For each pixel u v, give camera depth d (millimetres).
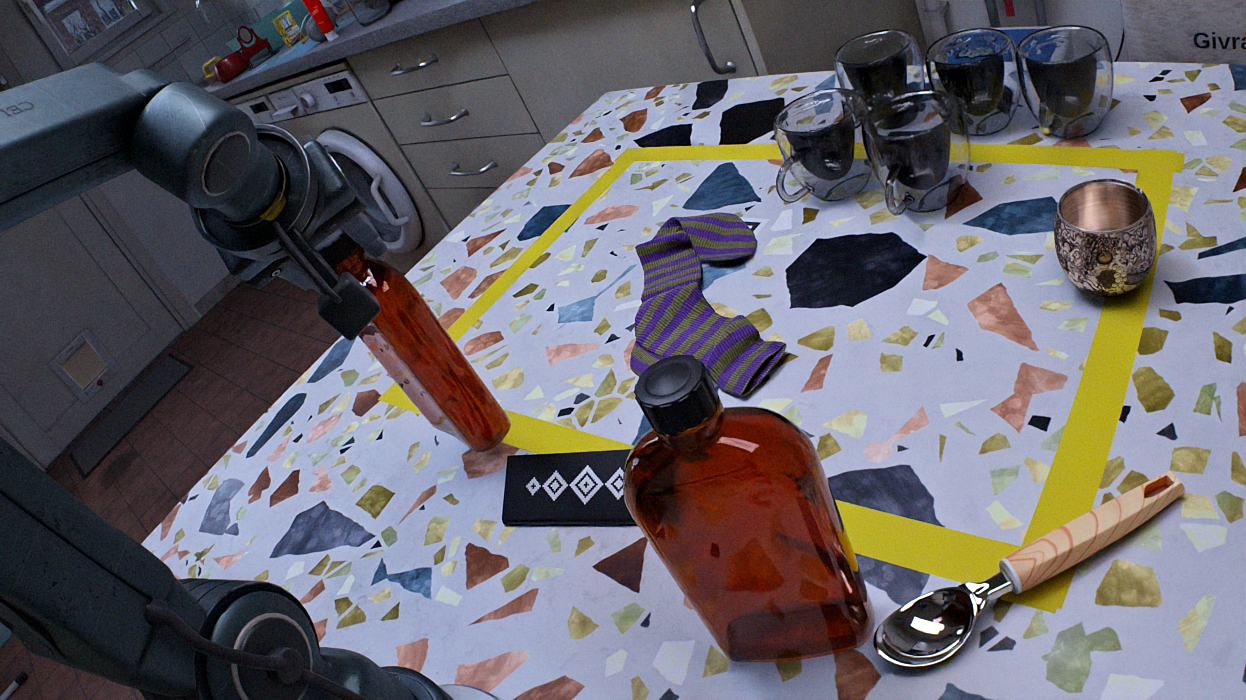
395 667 428
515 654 530
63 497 245
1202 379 453
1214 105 644
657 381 339
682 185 940
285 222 389
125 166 317
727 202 867
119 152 308
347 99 2054
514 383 775
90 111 282
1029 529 440
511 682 514
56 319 3127
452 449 736
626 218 934
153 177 313
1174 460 424
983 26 1499
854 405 575
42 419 3127
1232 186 560
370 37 1729
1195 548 378
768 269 744
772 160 898
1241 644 328
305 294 3209
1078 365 511
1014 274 603
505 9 1406
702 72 1298
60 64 3007
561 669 507
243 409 2665
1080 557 397
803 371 624
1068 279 573
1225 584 355
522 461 636
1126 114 692
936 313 609
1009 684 378
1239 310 474
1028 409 504
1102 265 505
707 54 1206
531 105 1635
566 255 926
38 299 3053
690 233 811
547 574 575
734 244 792
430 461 736
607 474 594
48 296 3086
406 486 723
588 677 494
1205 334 476
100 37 3115
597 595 542
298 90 2191
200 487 886
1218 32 710
